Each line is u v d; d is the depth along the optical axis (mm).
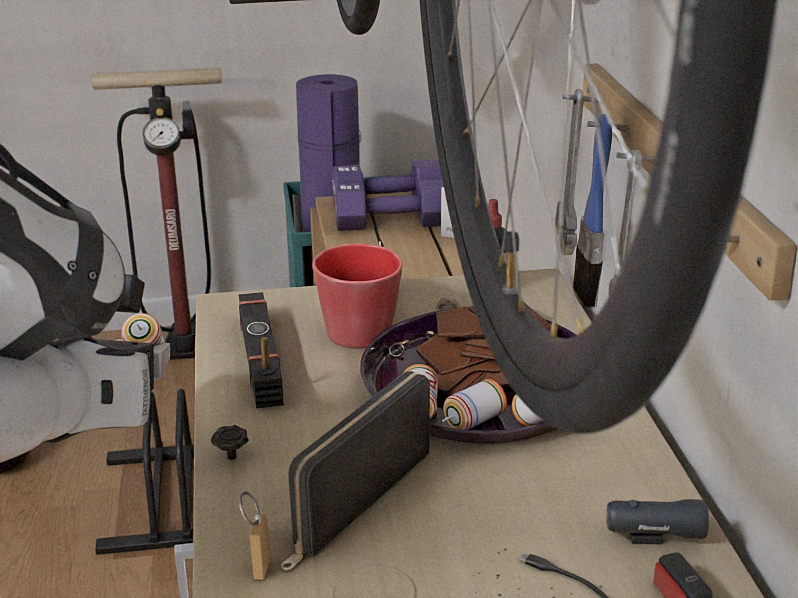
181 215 2569
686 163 461
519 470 1170
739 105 441
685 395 1214
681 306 509
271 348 1319
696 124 450
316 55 2455
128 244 2581
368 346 1341
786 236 955
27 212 869
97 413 1021
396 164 2593
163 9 2365
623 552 1056
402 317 1461
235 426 1192
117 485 2132
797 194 937
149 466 1937
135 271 2466
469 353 1329
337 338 1392
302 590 1013
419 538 1075
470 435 1199
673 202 475
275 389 1267
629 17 1297
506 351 889
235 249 2625
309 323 1449
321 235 2239
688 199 469
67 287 890
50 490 2120
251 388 1312
